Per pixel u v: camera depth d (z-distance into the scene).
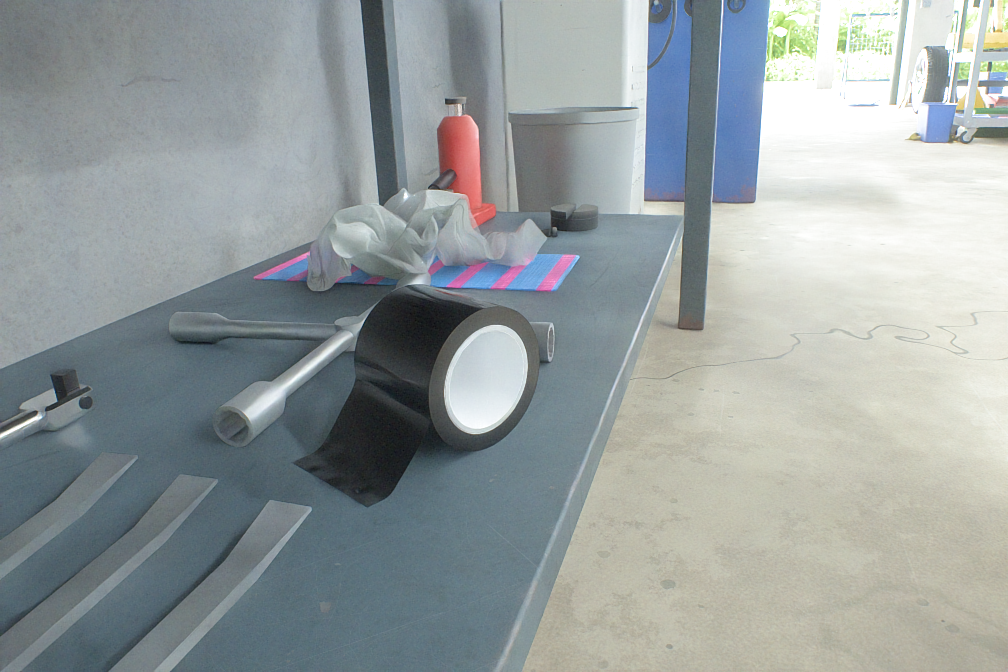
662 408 0.941
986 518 0.681
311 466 0.437
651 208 2.335
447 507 0.390
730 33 2.199
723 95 2.267
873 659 0.524
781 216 2.136
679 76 2.288
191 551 0.360
